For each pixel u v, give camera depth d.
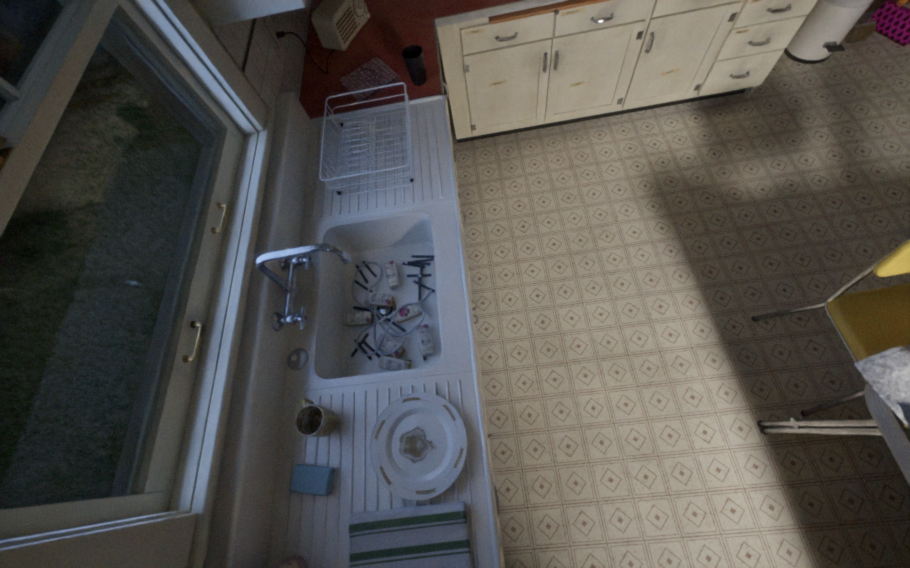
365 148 1.511
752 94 2.472
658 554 1.554
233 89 1.186
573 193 2.347
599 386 1.857
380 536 0.931
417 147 1.473
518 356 1.973
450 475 0.956
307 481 0.988
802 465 1.611
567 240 2.216
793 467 1.613
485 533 0.913
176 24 1.001
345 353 1.352
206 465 0.872
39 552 0.551
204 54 1.078
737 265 2.012
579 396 1.850
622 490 1.664
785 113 2.374
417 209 1.348
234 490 0.892
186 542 0.792
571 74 2.162
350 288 1.462
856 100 2.340
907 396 0.966
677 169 2.313
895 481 1.545
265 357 1.064
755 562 1.502
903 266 1.231
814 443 1.637
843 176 2.140
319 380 1.133
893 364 0.983
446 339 1.131
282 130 1.401
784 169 2.211
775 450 1.647
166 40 1.028
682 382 1.812
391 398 1.080
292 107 1.461
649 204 2.240
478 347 2.023
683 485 1.641
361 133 1.408
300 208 1.404
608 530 1.611
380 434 1.022
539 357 1.956
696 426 1.727
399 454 1.007
